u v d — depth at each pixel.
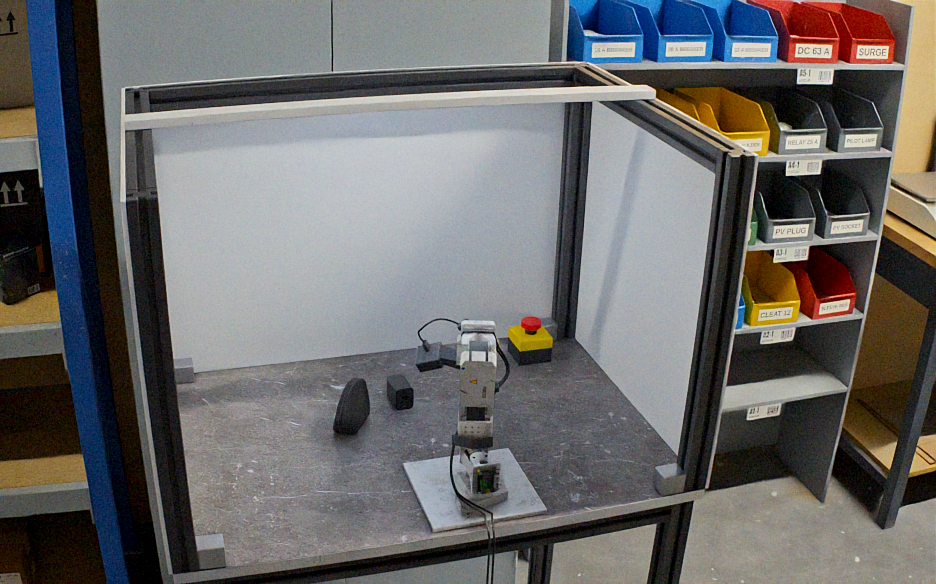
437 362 1.708
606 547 2.953
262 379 1.980
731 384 2.978
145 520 3.005
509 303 2.128
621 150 1.857
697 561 2.889
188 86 1.740
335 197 1.931
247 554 1.502
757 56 2.440
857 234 2.742
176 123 1.506
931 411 3.262
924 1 2.978
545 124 1.988
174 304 1.927
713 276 1.511
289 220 1.925
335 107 1.565
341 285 2.008
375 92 1.829
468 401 1.604
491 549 1.607
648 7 2.579
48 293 2.211
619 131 1.856
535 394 1.948
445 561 1.591
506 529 1.585
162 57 1.931
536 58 2.130
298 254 1.957
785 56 2.476
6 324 2.069
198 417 1.848
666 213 1.718
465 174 1.985
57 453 2.351
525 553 2.903
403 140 1.923
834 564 2.855
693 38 2.386
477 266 2.073
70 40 2.272
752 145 2.537
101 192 2.578
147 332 1.292
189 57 1.945
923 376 2.772
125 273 2.087
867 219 2.731
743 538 2.982
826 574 2.815
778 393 2.931
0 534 2.521
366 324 2.057
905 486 2.940
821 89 2.808
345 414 1.777
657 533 1.741
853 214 2.712
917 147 3.194
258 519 1.581
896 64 2.557
